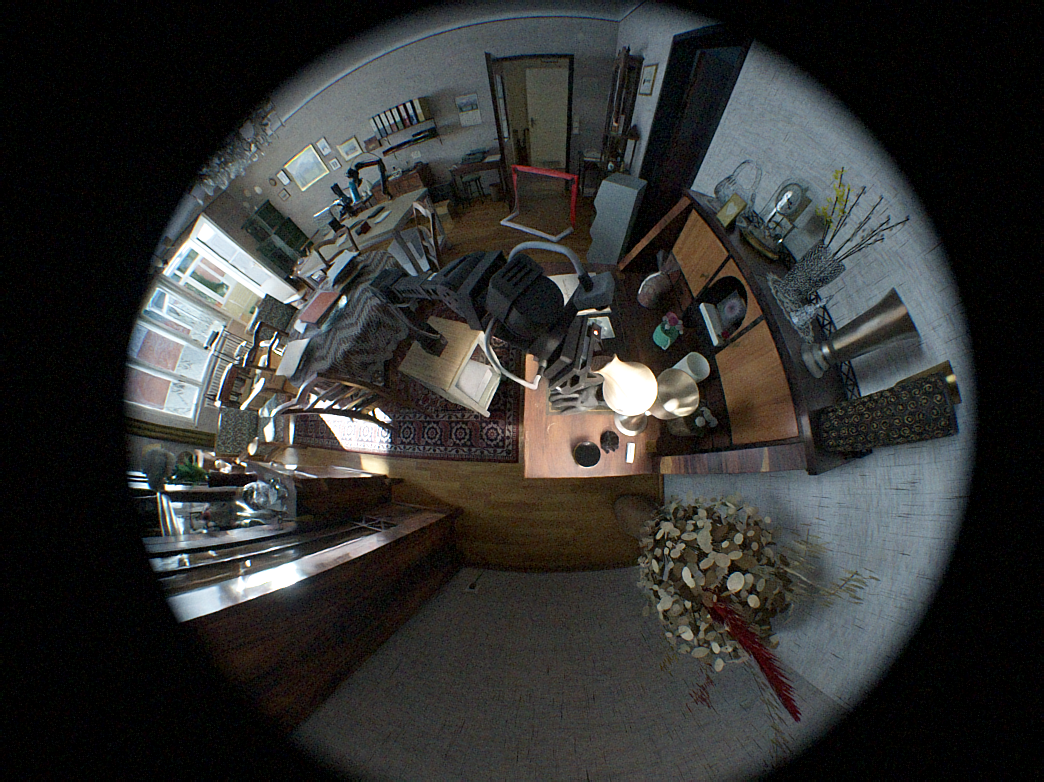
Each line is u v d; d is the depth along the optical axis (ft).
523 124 6.288
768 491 1.700
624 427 2.231
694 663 1.184
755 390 1.355
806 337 0.949
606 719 0.766
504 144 4.313
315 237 6.811
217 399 2.863
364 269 3.204
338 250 3.498
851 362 0.769
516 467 4.717
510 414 5.002
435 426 4.948
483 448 4.809
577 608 2.687
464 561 4.151
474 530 4.352
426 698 0.833
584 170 5.433
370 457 4.762
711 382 1.963
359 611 1.209
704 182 1.849
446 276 0.691
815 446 0.754
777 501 1.545
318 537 1.519
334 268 2.769
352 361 2.878
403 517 3.091
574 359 0.810
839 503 0.820
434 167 5.826
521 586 3.387
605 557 4.168
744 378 1.476
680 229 1.970
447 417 5.002
